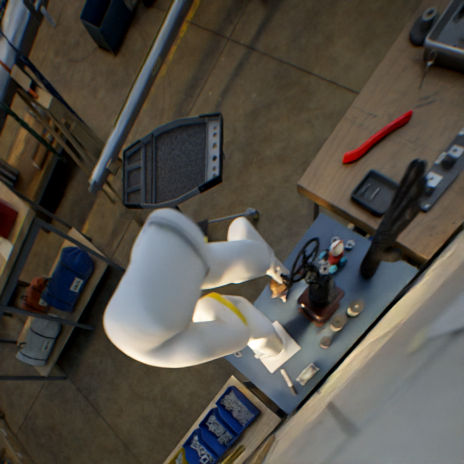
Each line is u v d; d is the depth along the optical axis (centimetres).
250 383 130.8
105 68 220.5
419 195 37.9
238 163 178.4
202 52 186.3
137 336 23.9
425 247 65.8
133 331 22.8
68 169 240.4
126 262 217.6
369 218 70.3
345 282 70.2
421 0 137.9
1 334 286.3
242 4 174.4
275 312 77.6
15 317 276.1
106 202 224.1
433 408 9.8
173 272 21.6
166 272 20.9
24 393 273.8
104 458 233.0
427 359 14.8
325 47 156.0
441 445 7.7
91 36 214.7
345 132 72.0
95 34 208.0
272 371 77.2
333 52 154.4
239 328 39.3
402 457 9.0
